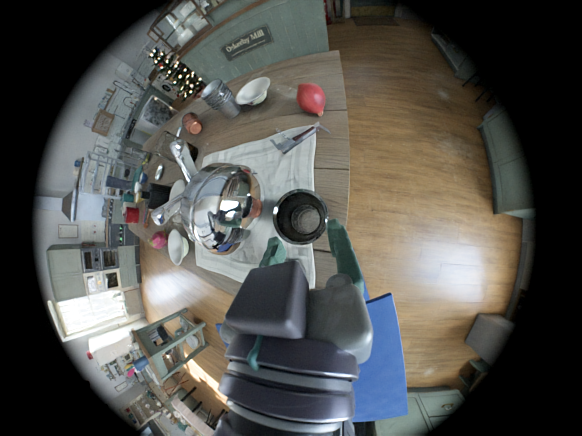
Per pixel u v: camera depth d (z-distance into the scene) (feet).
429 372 1.777
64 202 2.872
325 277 0.866
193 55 2.446
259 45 2.458
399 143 2.660
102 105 3.572
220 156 1.242
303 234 0.738
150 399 4.800
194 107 1.624
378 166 2.907
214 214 0.488
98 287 4.739
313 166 0.918
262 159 1.061
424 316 2.234
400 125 2.606
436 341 1.934
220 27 1.666
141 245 8.218
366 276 2.954
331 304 0.180
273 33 2.053
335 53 0.830
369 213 2.996
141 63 4.122
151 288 7.480
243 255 1.092
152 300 7.584
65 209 2.956
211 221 0.491
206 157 1.327
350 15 2.555
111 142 5.409
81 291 3.497
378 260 2.871
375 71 2.702
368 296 2.858
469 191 1.861
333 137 0.867
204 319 4.971
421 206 2.487
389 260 2.768
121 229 6.817
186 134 1.591
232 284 1.134
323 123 0.893
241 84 1.253
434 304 2.161
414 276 2.484
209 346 4.954
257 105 1.126
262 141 1.068
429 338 2.051
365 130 2.996
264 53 2.796
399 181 2.709
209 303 4.799
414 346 2.196
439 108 2.017
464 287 1.818
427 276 2.338
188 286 5.341
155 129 4.496
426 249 2.403
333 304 0.178
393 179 2.768
